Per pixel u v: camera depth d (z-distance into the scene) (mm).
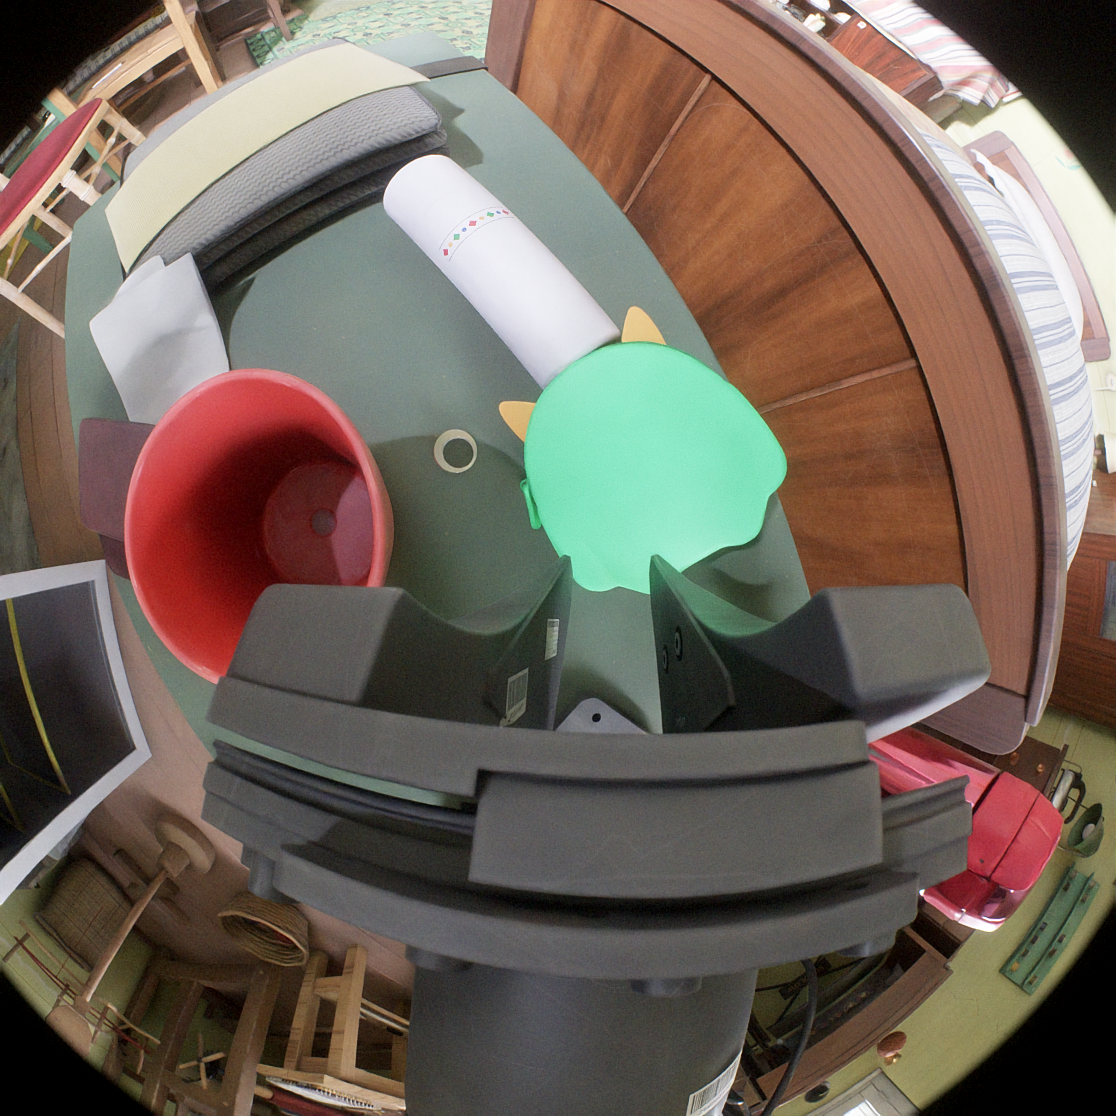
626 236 209
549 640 104
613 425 163
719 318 323
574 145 301
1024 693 139
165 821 592
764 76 96
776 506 242
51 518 514
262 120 109
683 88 154
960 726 214
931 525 214
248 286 173
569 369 158
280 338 182
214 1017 499
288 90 106
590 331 163
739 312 296
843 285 186
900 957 390
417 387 200
